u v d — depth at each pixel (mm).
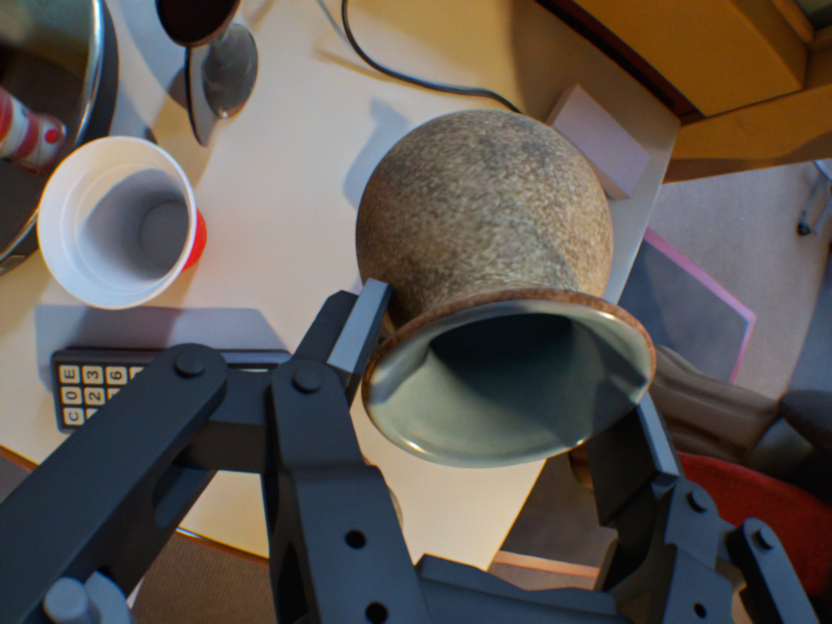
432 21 318
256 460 74
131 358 258
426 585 52
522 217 96
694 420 471
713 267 1466
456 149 103
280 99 295
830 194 1696
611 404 101
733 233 1486
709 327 692
